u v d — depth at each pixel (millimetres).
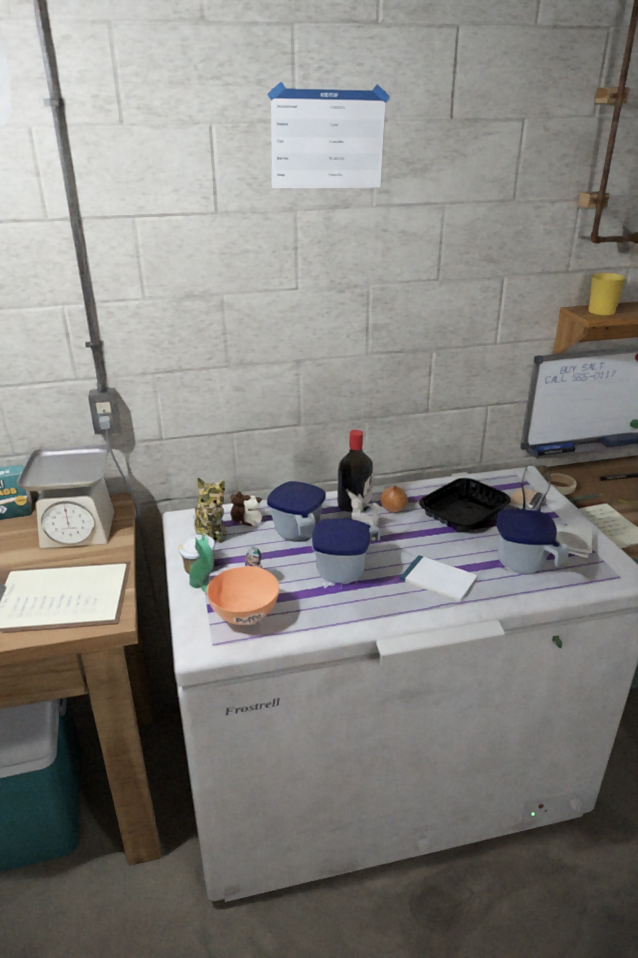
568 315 2009
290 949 1717
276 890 1843
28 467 1727
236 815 1636
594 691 1727
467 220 1858
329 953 1708
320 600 1557
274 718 1510
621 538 1928
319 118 1654
